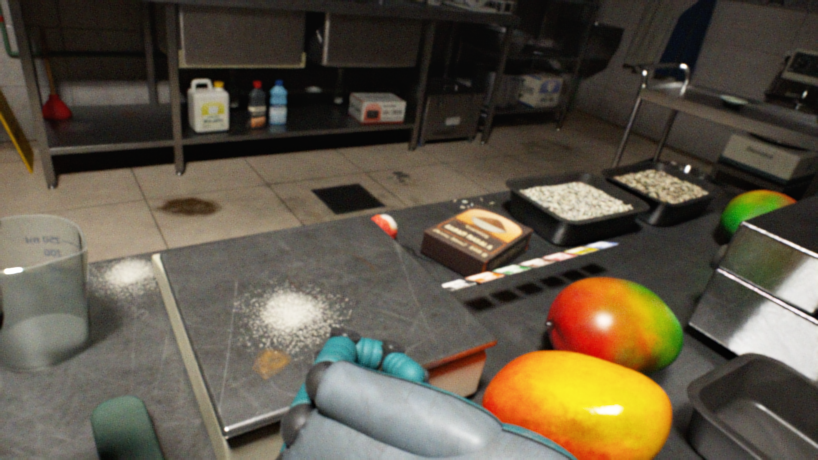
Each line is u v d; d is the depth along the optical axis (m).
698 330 0.551
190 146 3.030
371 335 0.368
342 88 3.363
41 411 0.354
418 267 0.454
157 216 2.290
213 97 2.627
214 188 2.602
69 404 0.362
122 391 0.378
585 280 0.457
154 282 0.494
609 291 0.434
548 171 3.506
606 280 0.449
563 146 4.062
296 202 2.592
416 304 0.407
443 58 4.046
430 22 3.058
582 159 3.843
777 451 0.414
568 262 0.641
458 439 0.153
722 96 1.965
